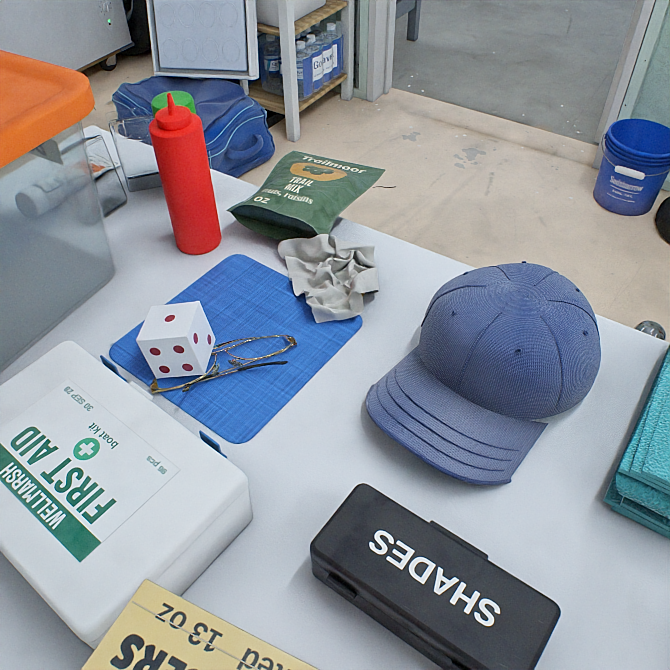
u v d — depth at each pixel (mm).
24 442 478
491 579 424
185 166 651
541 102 2548
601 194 2023
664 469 464
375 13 2283
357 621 453
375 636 445
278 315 668
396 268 721
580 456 547
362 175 830
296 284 691
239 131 2061
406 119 2448
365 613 457
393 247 747
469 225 1977
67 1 2396
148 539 424
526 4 3339
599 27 3121
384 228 1968
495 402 533
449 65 2792
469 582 422
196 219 702
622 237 1934
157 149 642
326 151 2286
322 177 784
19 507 440
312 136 2361
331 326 656
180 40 2183
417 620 406
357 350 635
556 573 475
